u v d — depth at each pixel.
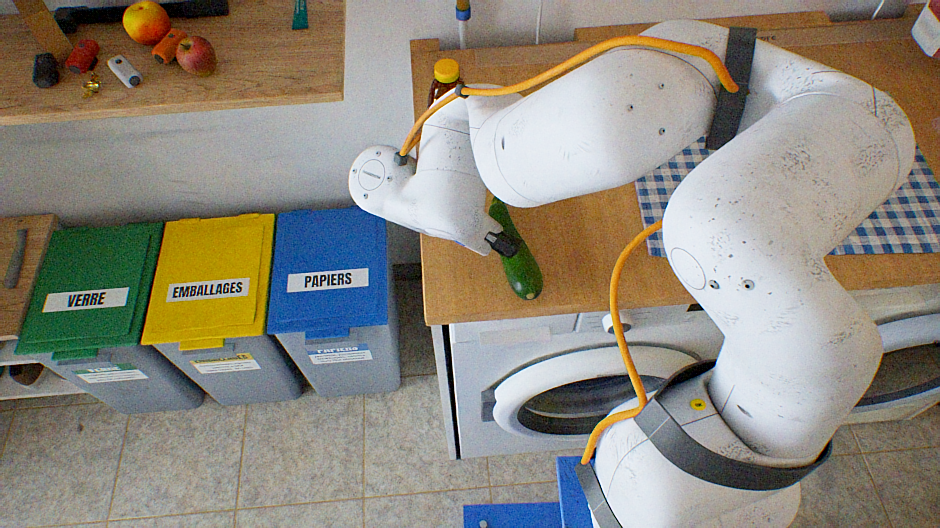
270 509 1.685
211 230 1.608
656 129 0.398
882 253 1.002
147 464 1.757
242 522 1.669
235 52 1.116
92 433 1.808
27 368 1.764
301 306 1.483
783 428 0.401
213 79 1.079
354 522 1.663
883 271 0.987
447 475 1.722
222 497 1.705
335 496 1.700
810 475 1.701
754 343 0.342
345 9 1.191
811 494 1.675
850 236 1.018
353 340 1.487
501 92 0.509
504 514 1.654
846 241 1.013
